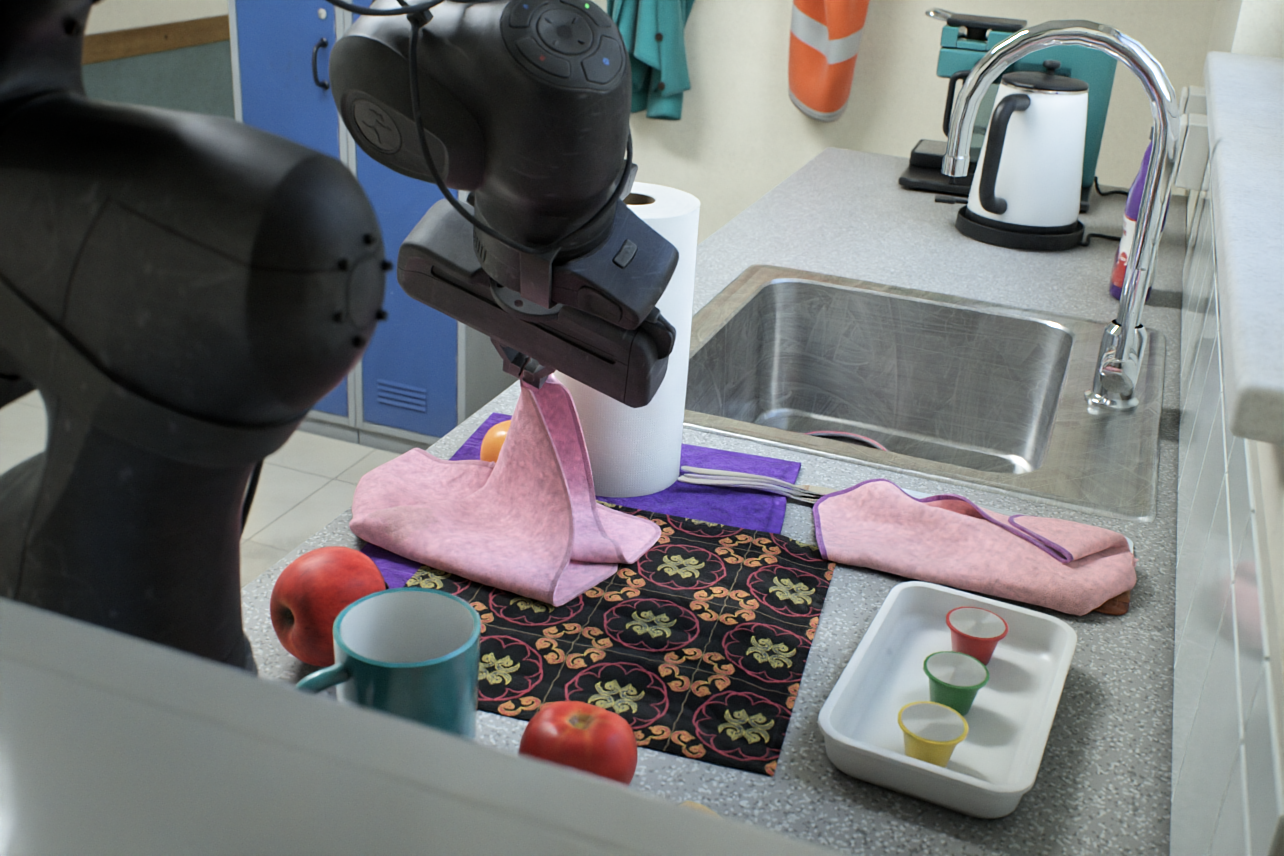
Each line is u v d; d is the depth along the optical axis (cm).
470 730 73.8
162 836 31.4
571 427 102.2
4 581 51.7
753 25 301.0
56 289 45.8
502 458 102.0
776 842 32.5
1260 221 94.3
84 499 49.4
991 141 178.4
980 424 163.5
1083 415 130.7
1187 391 127.8
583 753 70.2
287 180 45.9
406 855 31.3
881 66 294.2
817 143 305.4
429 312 305.9
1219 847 57.5
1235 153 116.8
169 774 33.4
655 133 318.6
